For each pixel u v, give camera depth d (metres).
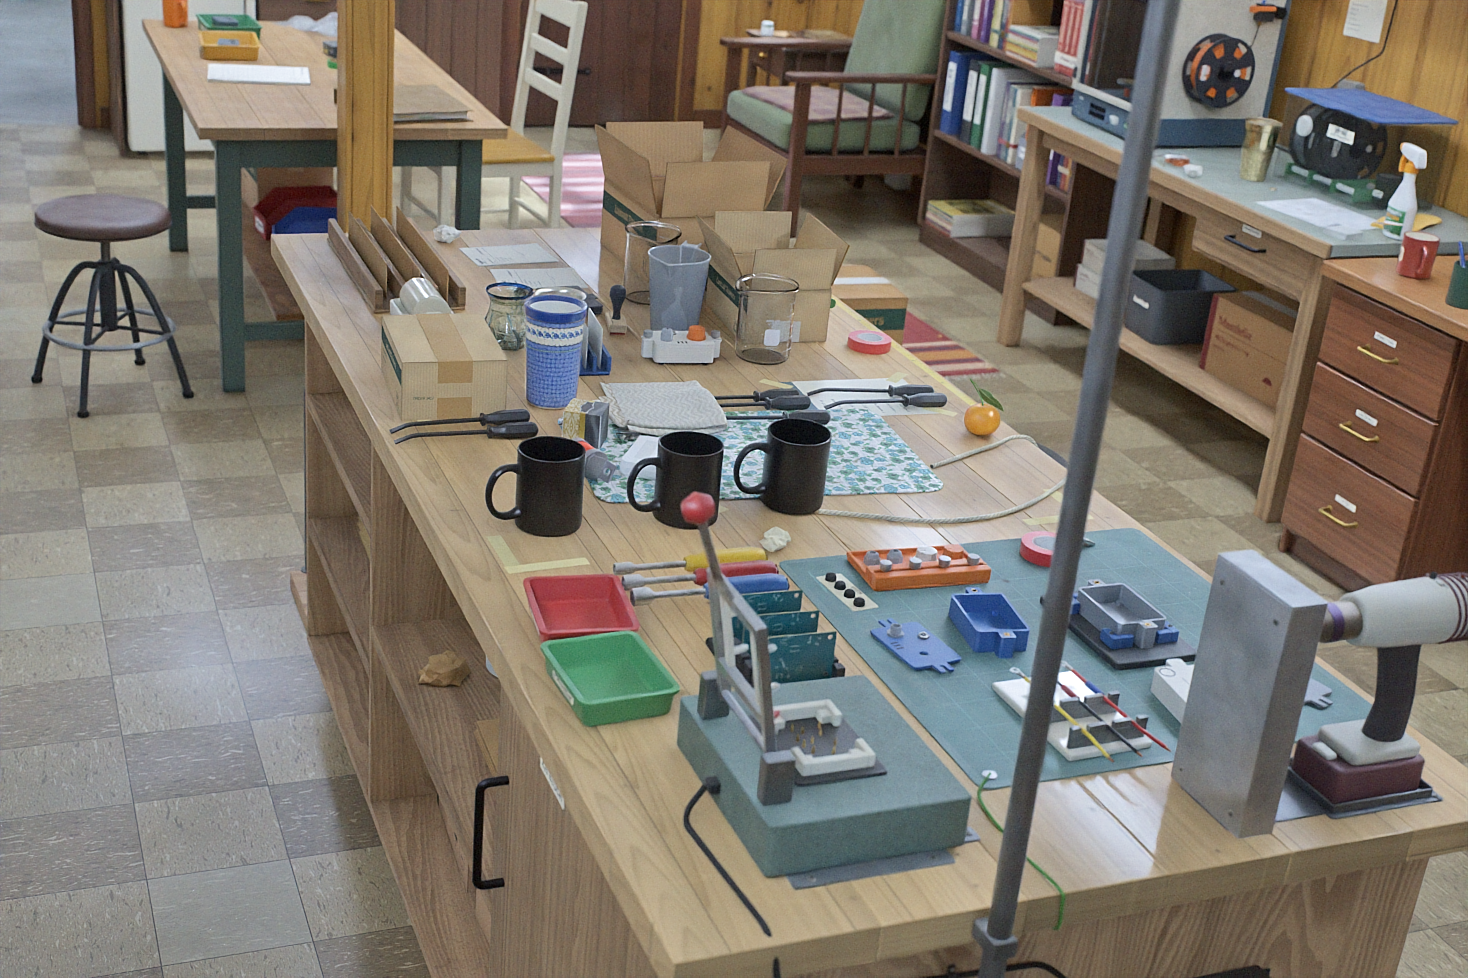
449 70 7.399
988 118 6.436
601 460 2.346
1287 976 1.858
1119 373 5.749
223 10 6.968
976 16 6.503
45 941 2.808
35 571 3.912
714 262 3.026
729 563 2.064
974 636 2.008
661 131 3.339
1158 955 1.771
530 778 1.971
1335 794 1.774
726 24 8.321
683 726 1.756
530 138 7.998
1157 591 2.194
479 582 2.067
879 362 2.886
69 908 2.886
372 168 4.637
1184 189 4.903
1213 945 1.795
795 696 1.781
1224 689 1.714
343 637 3.522
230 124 4.639
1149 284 5.299
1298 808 1.772
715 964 1.495
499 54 7.448
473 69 7.433
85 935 2.829
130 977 2.749
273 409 4.868
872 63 7.150
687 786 1.718
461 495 2.281
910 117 6.925
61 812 3.119
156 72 6.970
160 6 6.879
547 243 3.336
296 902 2.949
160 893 2.940
